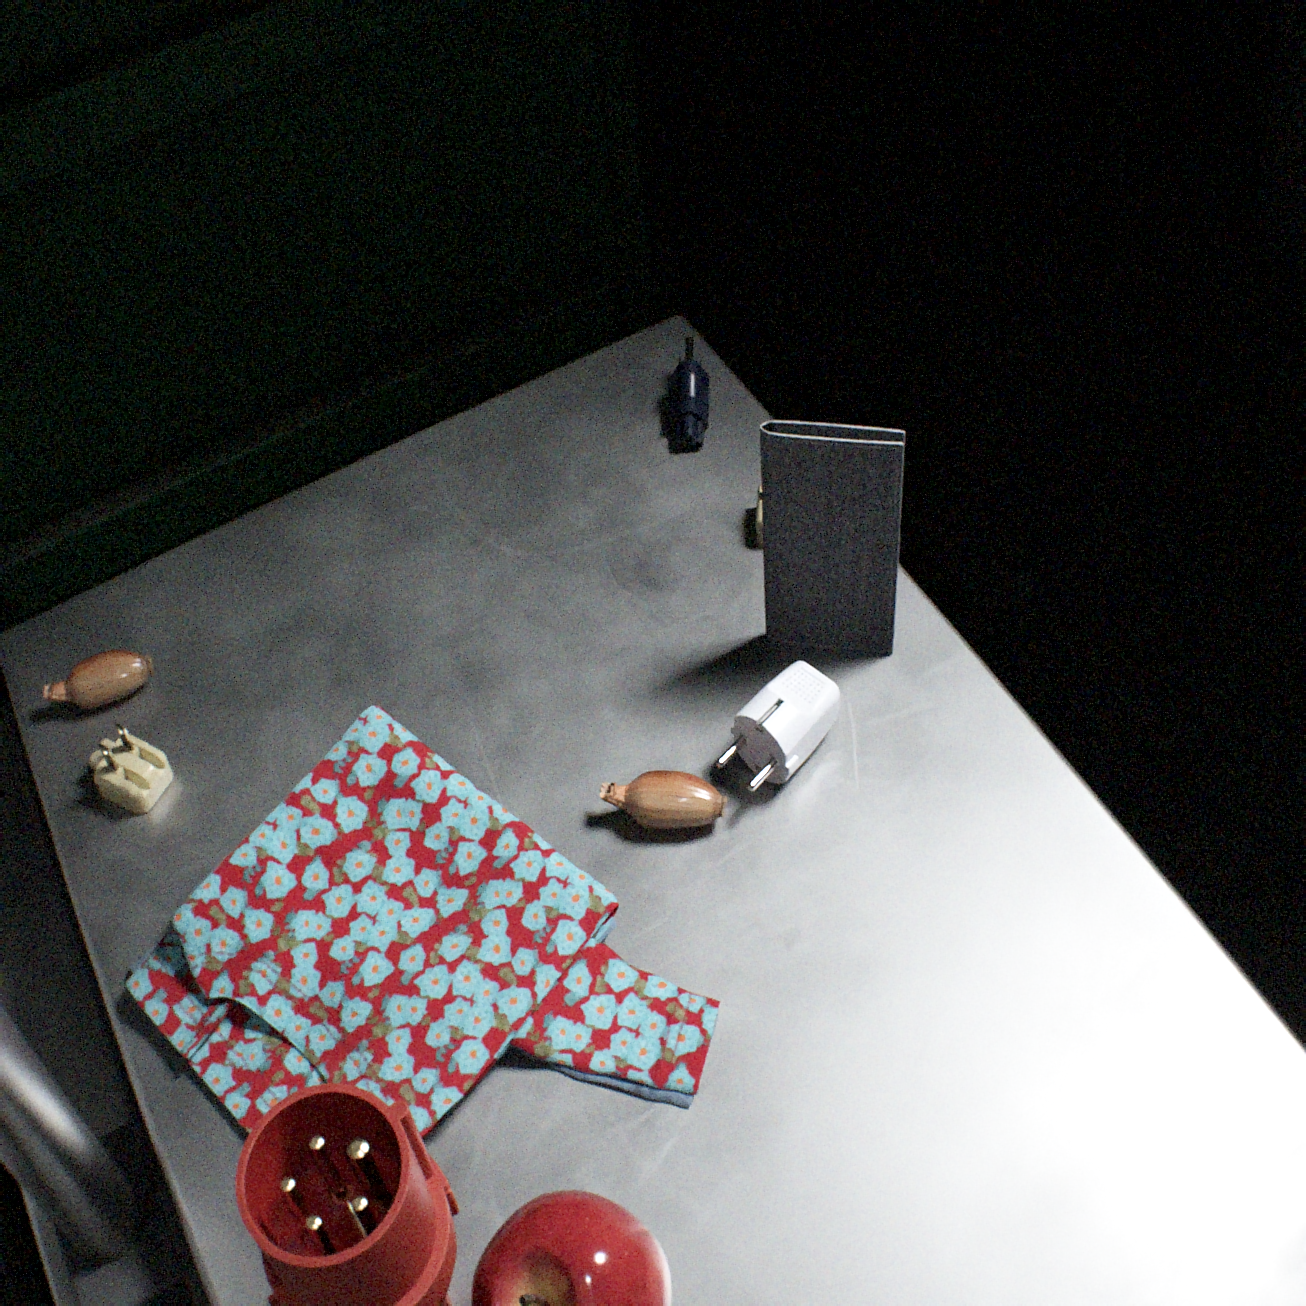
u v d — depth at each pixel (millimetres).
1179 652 1429
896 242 1839
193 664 807
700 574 826
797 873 708
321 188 1078
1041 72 2067
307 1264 469
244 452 1146
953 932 684
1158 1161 611
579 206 1208
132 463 1126
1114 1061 640
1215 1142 613
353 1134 529
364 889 694
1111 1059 640
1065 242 1824
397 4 997
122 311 1049
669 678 783
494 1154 631
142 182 1001
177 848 735
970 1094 636
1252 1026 644
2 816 847
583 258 1241
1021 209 1869
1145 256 1801
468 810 705
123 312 1050
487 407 918
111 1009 683
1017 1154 618
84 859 733
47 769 769
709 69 2110
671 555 835
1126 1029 649
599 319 1254
